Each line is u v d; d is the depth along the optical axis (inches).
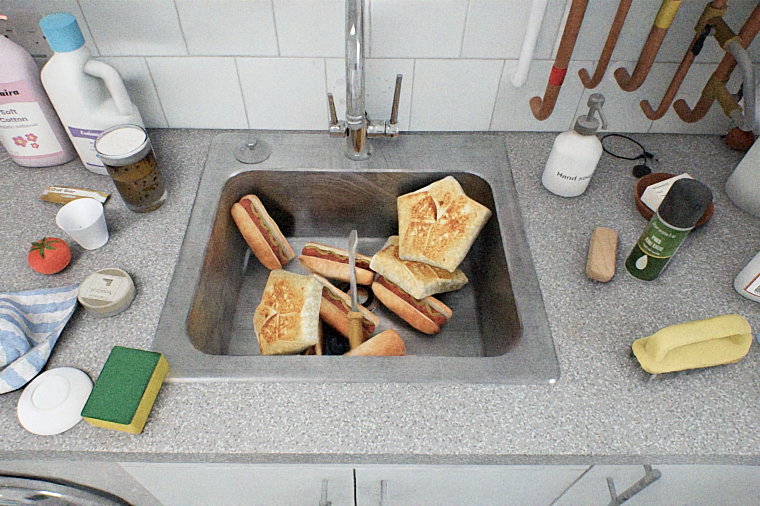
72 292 30.14
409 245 36.06
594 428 25.80
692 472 32.26
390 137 36.52
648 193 34.06
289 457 25.42
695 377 27.51
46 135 35.14
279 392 26.80
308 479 33.35
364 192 38.61
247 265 40.32
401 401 26.55
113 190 35.72
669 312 30.00
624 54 34.98
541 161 37.91
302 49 34.84
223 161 37.49
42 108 33.87
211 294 33.15
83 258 32.08
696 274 31.71
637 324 29.50
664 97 34.56
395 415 26.10
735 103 31.86
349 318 33.98
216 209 34.72
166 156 37.91
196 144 38.76
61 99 31.79
